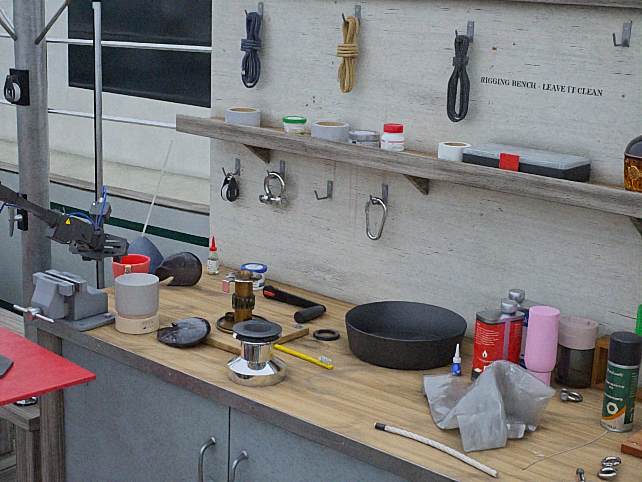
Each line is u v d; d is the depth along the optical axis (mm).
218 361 2482
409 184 2749
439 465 2004
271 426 2320
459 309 2712
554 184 2297
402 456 2035
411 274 2794
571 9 2373
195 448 2504
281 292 2926
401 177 2762
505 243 2589
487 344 2370
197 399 2468
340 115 2860
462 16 2560
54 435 2863
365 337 2480
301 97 2940
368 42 2757
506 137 2538
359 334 2493
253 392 2311
